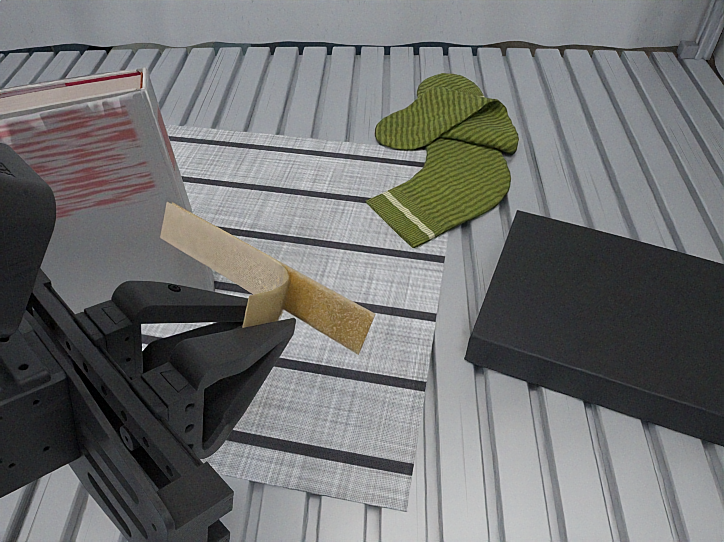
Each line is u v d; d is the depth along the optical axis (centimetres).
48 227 14.4
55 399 18.7
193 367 21.3
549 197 54.8
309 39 76.1
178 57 74.7
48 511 36.1
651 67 70.7
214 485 18.2
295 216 53.6
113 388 20.6
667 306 41.5
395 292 47.3
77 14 74.7
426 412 41.6
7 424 17.7
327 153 59.8
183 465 18.6
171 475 19.0
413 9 72.0
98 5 73.1
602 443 38.9
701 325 40.3
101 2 72.9
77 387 18.2
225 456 38.3
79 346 22.0
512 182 56.4
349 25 73.5
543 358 38.9
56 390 18.5
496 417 39.9
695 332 39.9
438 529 36.1
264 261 31.8
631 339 39.7
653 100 65.7
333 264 49.5
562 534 35.0
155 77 71.4
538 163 58.3
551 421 39.6
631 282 43.1
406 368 42.5
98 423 17.7
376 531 36.2
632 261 44.5
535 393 42.4
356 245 50.9
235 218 53.6
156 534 17.3
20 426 18.1
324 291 29.8
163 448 19.0
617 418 39.6
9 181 13.8
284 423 39.8
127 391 20.6
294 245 51.1
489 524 36.3
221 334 23.8
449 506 35.9
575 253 45.2
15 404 17.6
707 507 35.2
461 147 59.2
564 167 57.8
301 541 34.8
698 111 64.1
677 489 36.1
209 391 24.9
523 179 56.6
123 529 20.0
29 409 18.1
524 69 70.6
